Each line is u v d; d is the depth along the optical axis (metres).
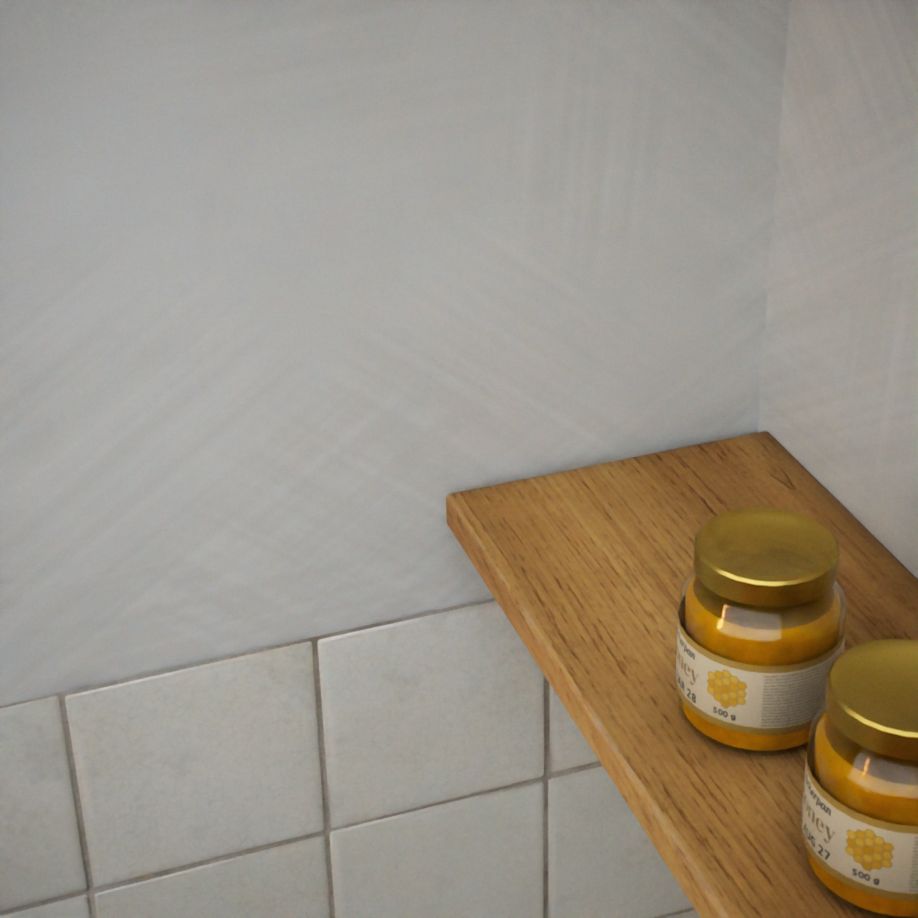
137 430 1.055
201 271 1.022
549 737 1.261
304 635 1.159
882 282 1.017
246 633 1.145
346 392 1.087
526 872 1.311
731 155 1.094
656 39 1.043
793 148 1.085
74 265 0.997
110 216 0.991
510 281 1.086
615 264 1.104
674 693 0.957
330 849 1.246
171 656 1.135
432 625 1.182
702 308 1.138
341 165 1.018
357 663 1.177
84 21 0.939
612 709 0.947
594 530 1.088
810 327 1.104
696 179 1.094
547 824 1.299
